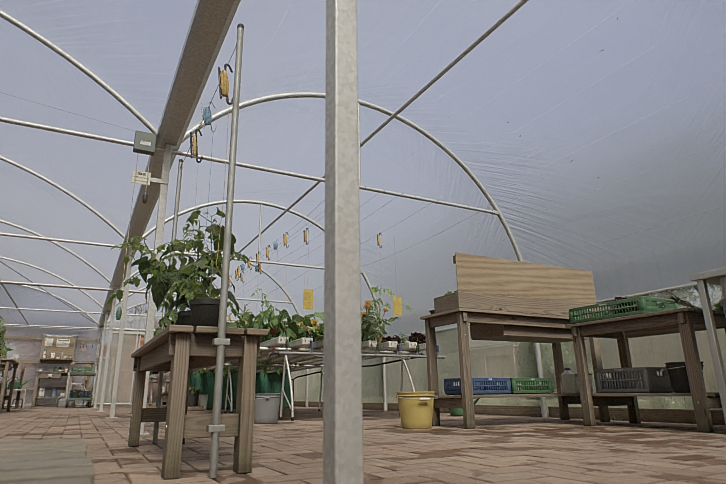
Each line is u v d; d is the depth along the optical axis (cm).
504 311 389.2
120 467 182.9
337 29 102.3
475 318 379.6
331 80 100.6
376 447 237.7
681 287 397.4
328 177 96.0
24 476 66.2
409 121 508.9
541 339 430.2
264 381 940.7
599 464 174.9
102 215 639.4
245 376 170.4
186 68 300.4
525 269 412.7
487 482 143.2
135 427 255.6
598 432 308.4
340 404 82.4
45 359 1323.6
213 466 154.0
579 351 381.3
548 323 412.5
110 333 877.9
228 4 251.5
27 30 365.0
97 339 1395.3
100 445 262.9
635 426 352.3
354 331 86.9
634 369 353.0
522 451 214.7
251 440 166.1
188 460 198.7
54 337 1349.6
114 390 595.4
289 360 717.9
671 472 155.8
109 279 900.1
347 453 80.9
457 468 168.9
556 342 458.0
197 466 181.2
